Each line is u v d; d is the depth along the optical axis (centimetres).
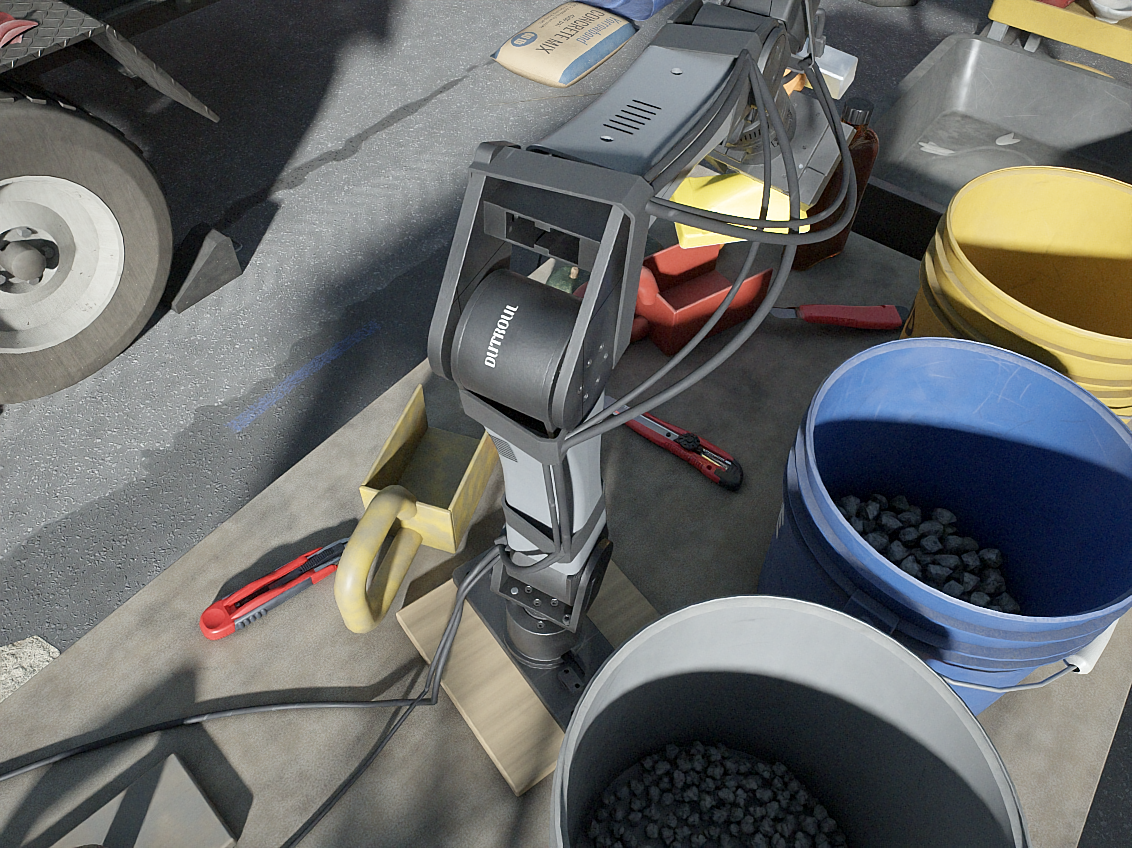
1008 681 61.9
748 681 60.0
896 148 181.6
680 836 64.0
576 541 56.5
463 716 69.7
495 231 40.7
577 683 69.1
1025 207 86.6
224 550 79.6
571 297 41.5
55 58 201.0
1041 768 69.3
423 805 65.8
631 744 63.7
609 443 89.4
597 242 38.1
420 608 74.8
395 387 93.4
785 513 64.1
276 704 69.8
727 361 97.7
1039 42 316.6
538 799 66.4
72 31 154.9
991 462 73.5
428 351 42.2
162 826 63.0
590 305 38.3
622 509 84.1
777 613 52.8
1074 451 66.5
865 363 66.8
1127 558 59.8
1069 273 89.9
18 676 152.4
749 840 63.7
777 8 57.2
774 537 72.1
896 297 105.8
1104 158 186.7
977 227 87.5
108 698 70.3
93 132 168.8
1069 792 68.1
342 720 69.8
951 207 78.6
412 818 65.2
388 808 65.6
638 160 40.6
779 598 52.1
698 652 56.1
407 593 77.4
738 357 98.2
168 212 191.8
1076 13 231.6
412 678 72.3
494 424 44.3
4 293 174.7
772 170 69.1
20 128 157.1
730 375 96.3
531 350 39.8
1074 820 66.8
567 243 40.7
